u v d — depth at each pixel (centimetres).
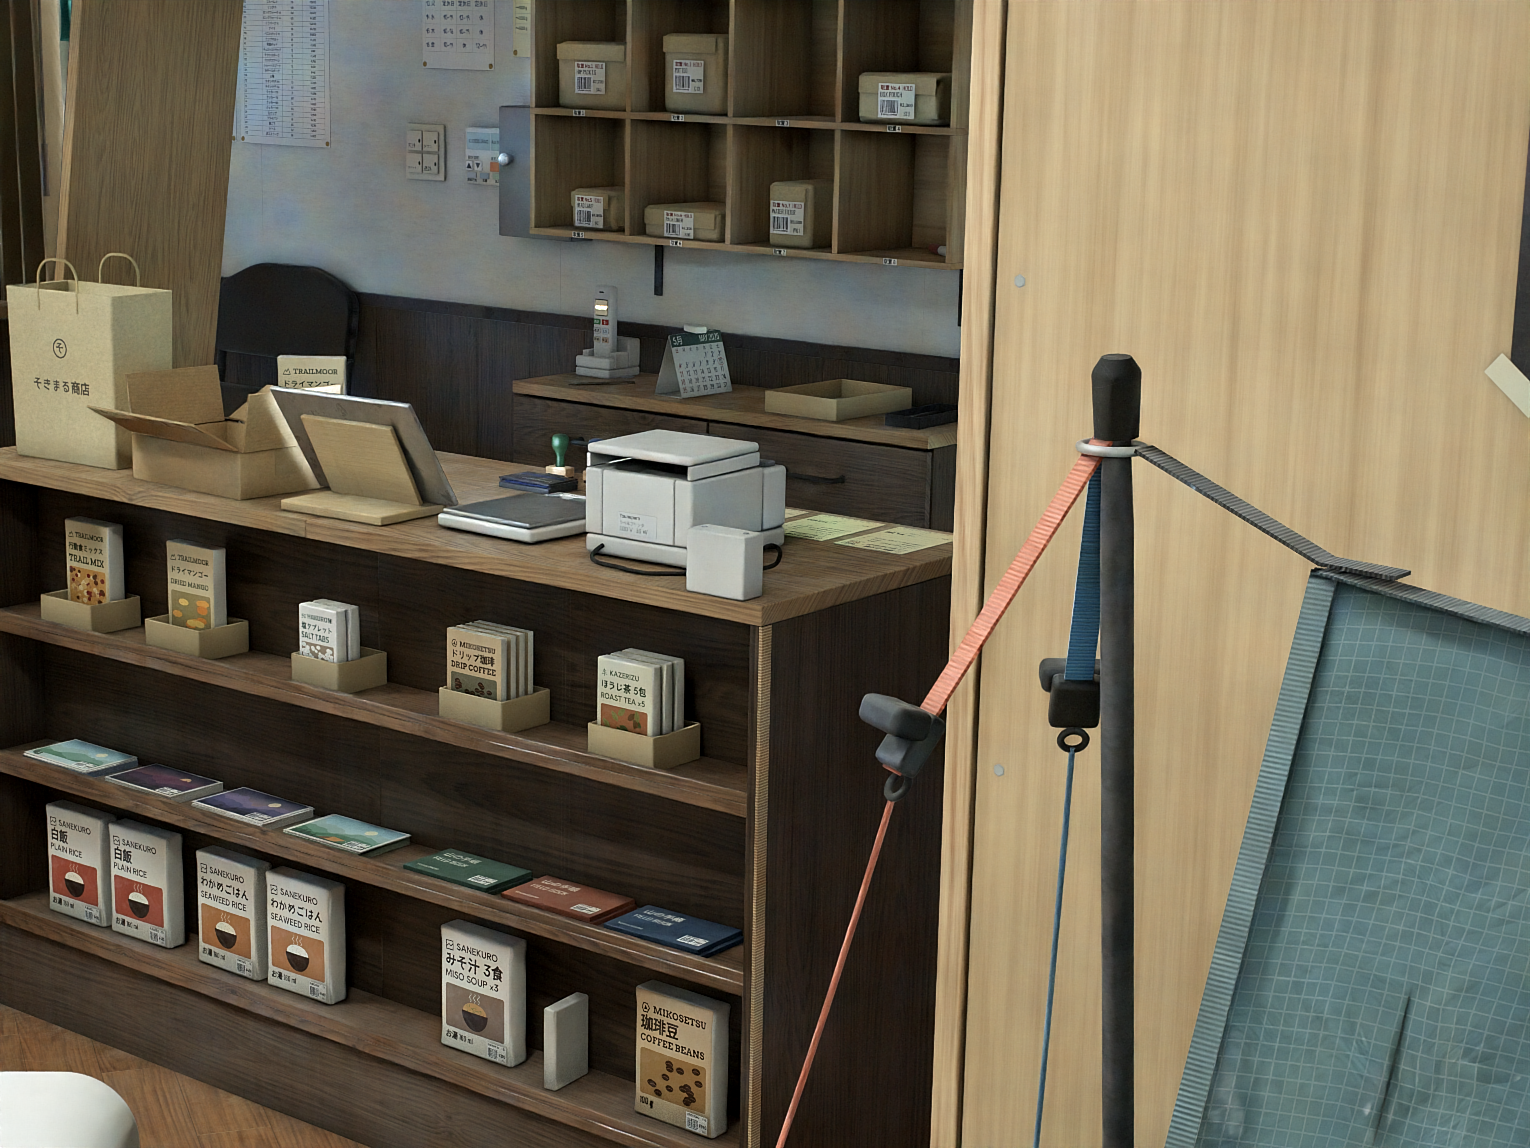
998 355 153.6
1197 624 148.3
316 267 587.2
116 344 366.2
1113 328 148.6
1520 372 134.1
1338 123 138.3
